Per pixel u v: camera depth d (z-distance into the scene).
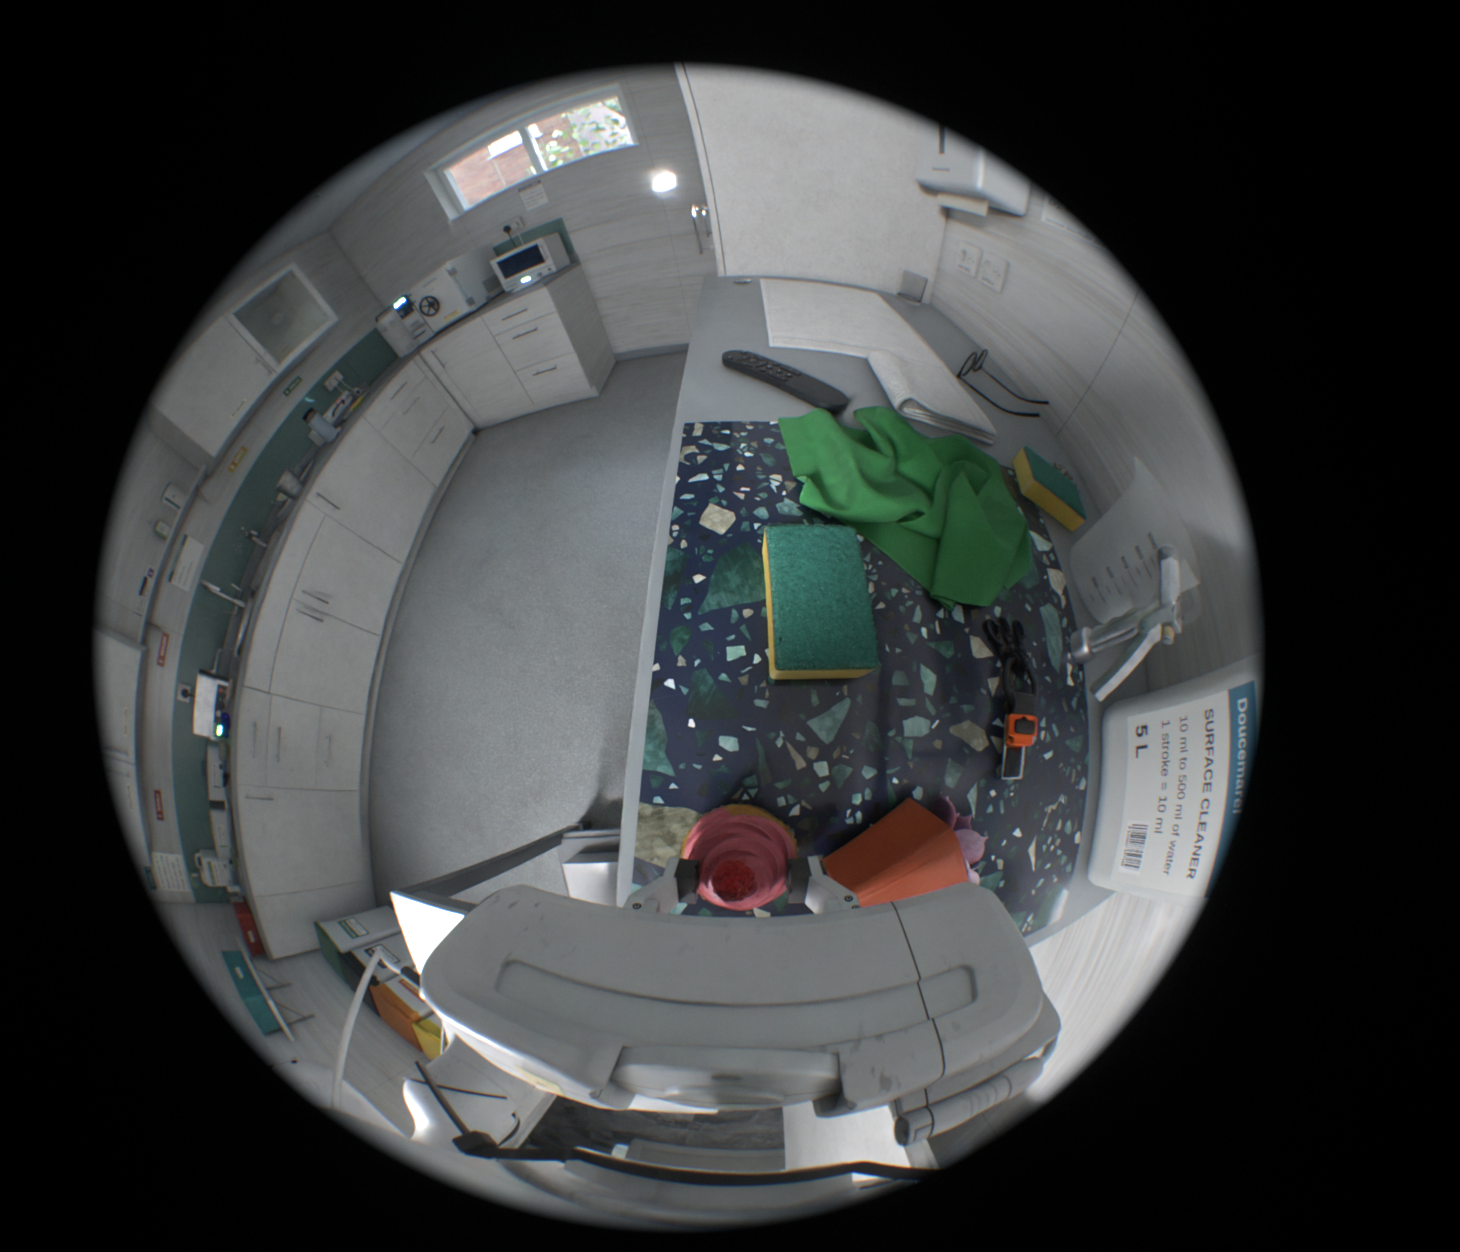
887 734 0.186
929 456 0.208
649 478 1.429
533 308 1.025
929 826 0.122
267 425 0.539
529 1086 0.111
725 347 0.339
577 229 0.797
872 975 0.052
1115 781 0.094
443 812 1.145
